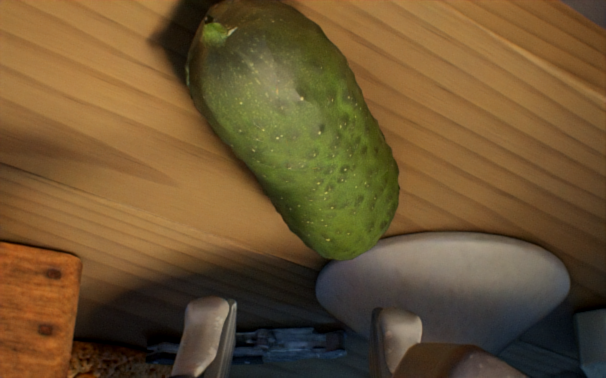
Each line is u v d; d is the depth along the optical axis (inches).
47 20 12.82
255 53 11.19
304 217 13.57
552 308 19.82
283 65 11.28
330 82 11.79
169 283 20.44
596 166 15.85
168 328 22.78
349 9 12.50
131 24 12.86
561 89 13.97
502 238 18.01
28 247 18.70
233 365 25.04
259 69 11.20
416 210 17.33
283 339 23.01
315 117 11.70
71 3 12.51
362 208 13.75
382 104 14.40
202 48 11.60
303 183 12.64
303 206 13.21
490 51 13.22
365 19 12.67
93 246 18.91
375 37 13.00
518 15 13.48
